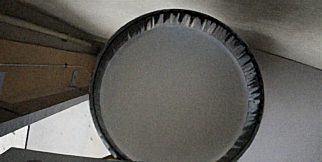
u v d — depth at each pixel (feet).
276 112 1.154
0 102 1.649
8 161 0.240
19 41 1.827
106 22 1.684
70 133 4.297
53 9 1.654
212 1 0.647
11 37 1.788
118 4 0.996
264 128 1.157
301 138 1.161
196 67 0.483
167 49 0.484
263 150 1.162
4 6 1.588
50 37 2.457
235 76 0.486
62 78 2.889
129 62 0.475
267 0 0.524
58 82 2.799
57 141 4.304
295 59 1.117
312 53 0.885
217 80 0.482
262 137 1.159
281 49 0.995
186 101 0.471
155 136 0.457
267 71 1.144
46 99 2.206
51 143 4.305
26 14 1.906
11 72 1.804
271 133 1.158
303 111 1.154
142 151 0.451
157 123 0.461
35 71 2.195
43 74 2.373
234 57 0.488
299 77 1.146
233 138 0.467
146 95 0.468
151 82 0.472
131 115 0.460
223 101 0.476
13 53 1.767
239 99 0.479
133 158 0.447
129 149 0.450
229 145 0.463
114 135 0.452
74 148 4.311
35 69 2.185
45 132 4.295
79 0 1.105
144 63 0.477
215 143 0.463
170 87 0.473
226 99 0.477
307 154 1.165
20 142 4.302
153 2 0.825
